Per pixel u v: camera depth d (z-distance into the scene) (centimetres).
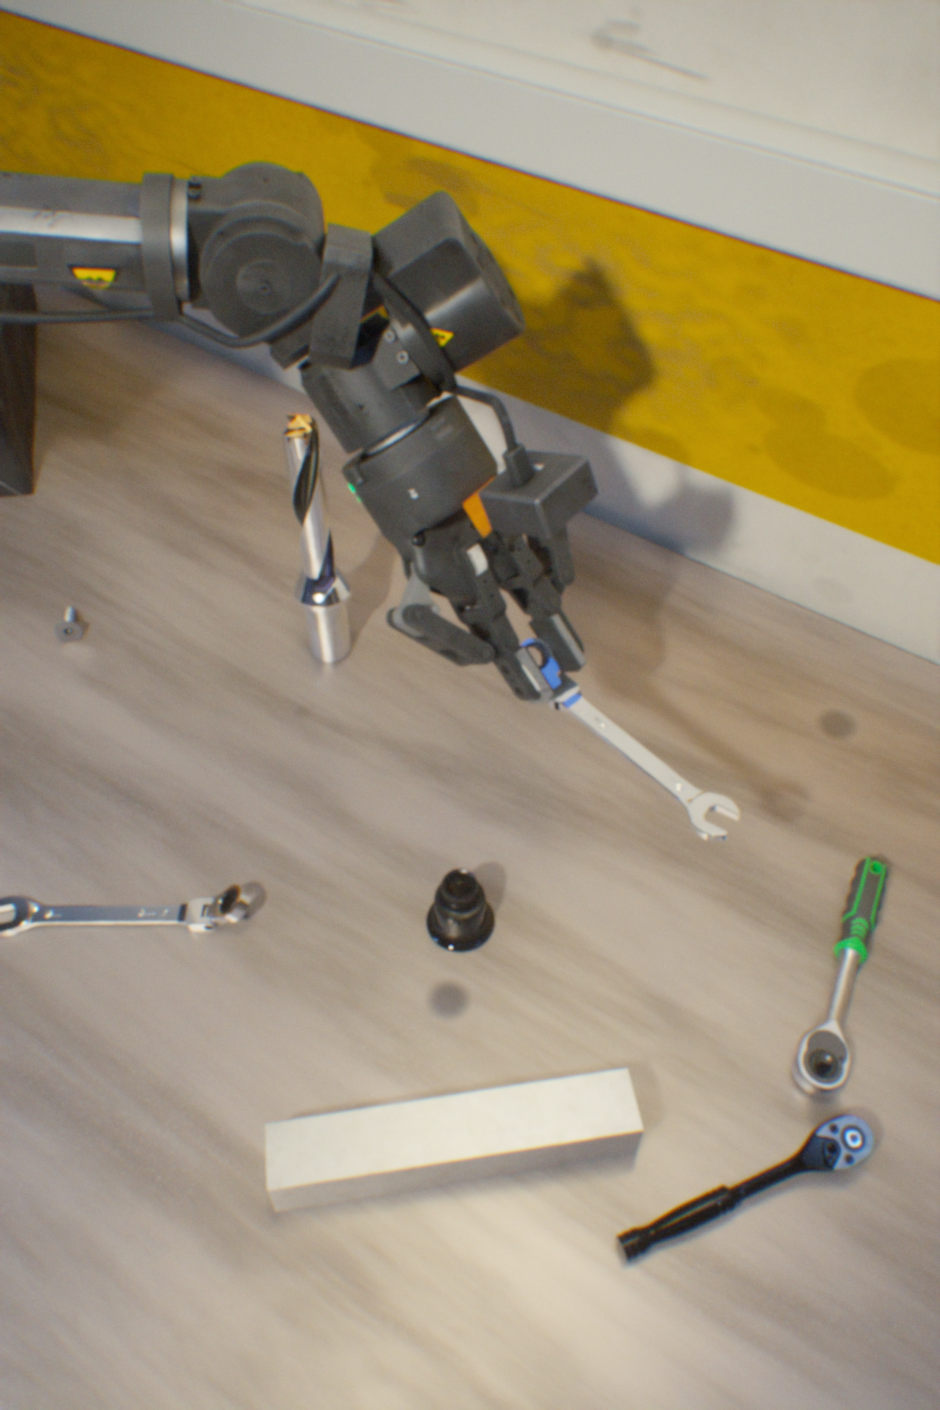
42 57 103.2
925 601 86.0
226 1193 62.6
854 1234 61.2
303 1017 69.2
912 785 80.4
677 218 77.5
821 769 81.3
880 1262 60.3
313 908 74.0
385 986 70.5
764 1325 58.4
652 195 73.1
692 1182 63.0
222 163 98.8
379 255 56.3
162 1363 57.3
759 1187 61.3
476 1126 61.4
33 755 82.1
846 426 80.3
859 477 82.4
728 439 86.8
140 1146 64.2
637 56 72.0
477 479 60.6
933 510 80.6
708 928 73.1
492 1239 61.1
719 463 88.8
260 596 92.6
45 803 79.4
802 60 66.6
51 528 97.9
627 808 79.1
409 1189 62.6
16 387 103.4
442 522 62.3
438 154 85.4
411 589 62.2
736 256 76.9
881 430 79.0
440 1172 61.3
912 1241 61.0
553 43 74.6
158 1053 67.7
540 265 86.5
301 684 86.5
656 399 88.3
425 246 54.2
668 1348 57.7
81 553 95.9
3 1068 67.1
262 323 54.5
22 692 86.0
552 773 81.1
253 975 71.0
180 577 94.0
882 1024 68.9
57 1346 57.8
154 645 89.1
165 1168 63.4
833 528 86.6
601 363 89.1
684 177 71.0
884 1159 63.8
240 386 111.4
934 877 75.6
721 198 70.5
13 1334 58.1
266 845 77.2
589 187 75.3
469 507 60.3
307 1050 67.9
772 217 69.4
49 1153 64.0
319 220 55.0
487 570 63.3
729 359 82.3
